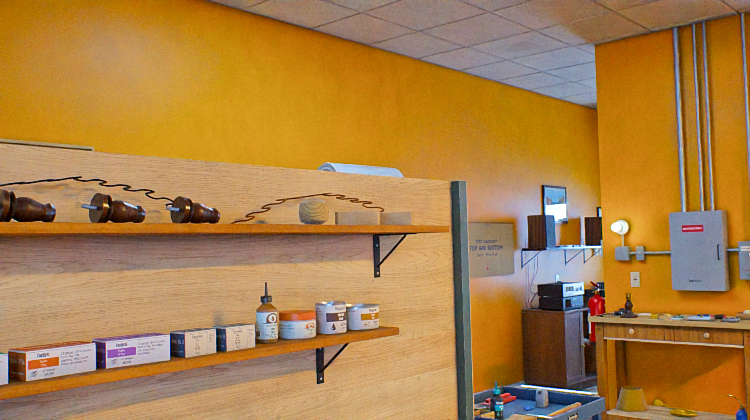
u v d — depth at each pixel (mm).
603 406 2757
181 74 4441
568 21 5253
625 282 5693
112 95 4096
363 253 2047
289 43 5114
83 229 1267
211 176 1678
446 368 2307
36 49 3790
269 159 4926
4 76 3663
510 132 7260
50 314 1387
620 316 5292
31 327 1359
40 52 3805
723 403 5208
